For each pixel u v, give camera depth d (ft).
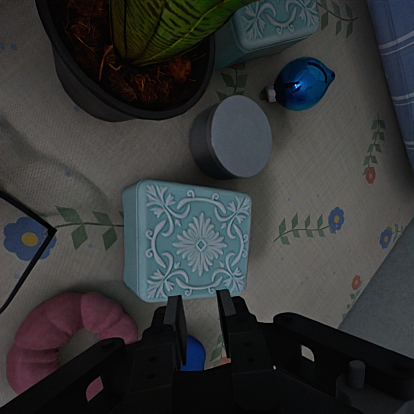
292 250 1.616
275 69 1.328
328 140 1.599
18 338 0.929
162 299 1.021
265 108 1.342
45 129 0.931
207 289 1.112
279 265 1.587
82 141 0.984
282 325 0.403
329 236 1.760
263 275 1.541
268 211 1.474
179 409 0.278
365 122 1.733
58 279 1.031
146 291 0.982
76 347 1.109
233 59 1.094
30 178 0.934
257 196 1.420
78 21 0.662
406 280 2.286
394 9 1.376
